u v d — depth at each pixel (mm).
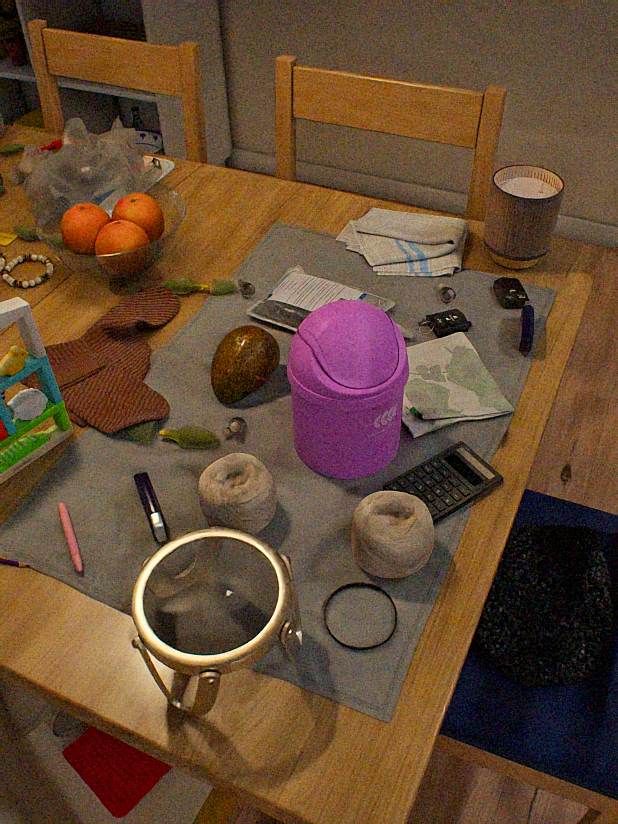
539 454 1825
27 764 864
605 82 2141
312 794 580
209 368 929
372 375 717
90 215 1032
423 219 1136
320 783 586
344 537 745
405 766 594
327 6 2341
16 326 1006
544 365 929
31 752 874
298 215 1193
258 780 588
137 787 815
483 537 749
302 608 696
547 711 899
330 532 743
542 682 918
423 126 1245
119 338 975
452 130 1229
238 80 2654
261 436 852
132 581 720
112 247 996
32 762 866
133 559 737
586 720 889
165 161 1333
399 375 732
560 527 1042
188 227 1174
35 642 677
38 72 1519
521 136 2355
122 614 696
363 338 714
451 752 946
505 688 921
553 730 882
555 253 1104
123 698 638
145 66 1402
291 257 1107
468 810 1258
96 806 830
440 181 2582
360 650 665
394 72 2394
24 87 3069
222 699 636
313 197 1232
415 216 1144
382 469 814
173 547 635
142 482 763
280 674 651
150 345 971
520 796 1271
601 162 2300
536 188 1036
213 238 1150
